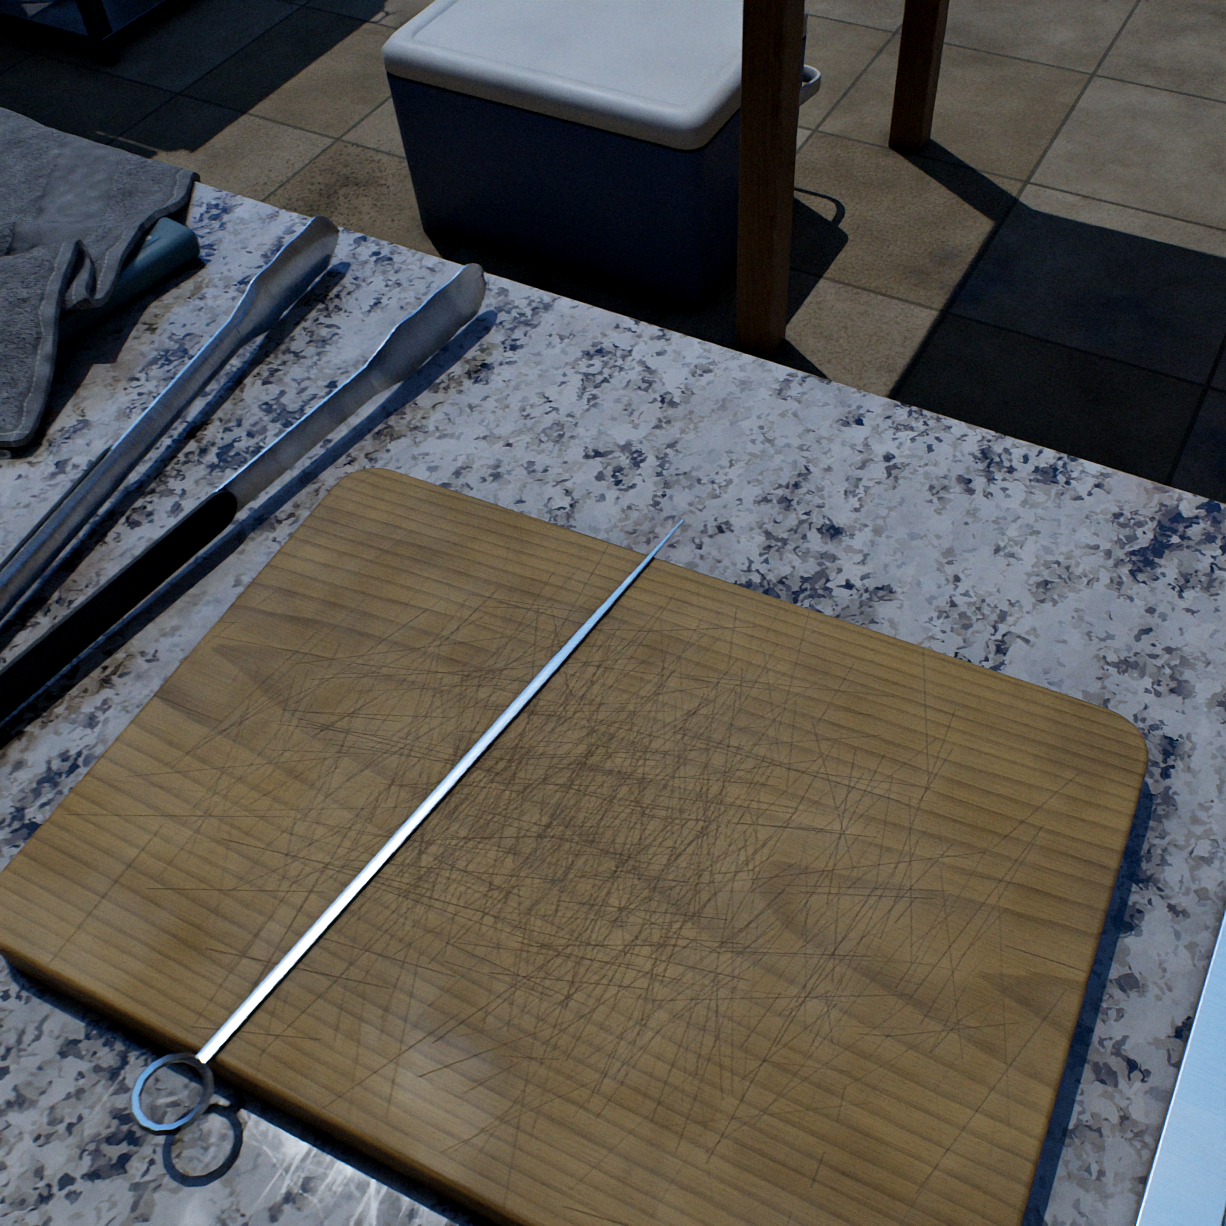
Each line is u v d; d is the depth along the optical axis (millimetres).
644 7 2051
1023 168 2307
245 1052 400
